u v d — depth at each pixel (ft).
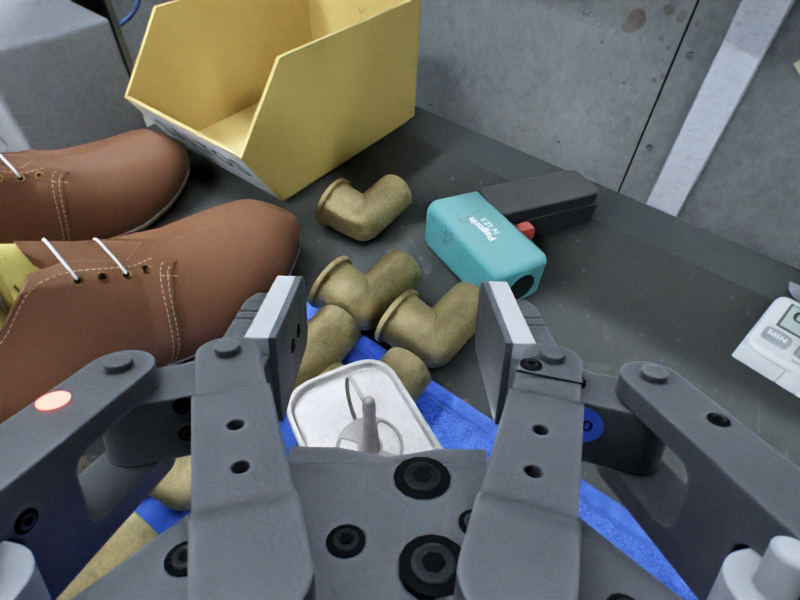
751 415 1.129
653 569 0.895
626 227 1.545
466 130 1.876
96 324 0.978
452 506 0.231
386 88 1.675
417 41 1.691
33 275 0.902
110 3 2.604
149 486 0.327
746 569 0.233
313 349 1.039
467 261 1.276
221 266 1.140
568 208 1.455
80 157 1.331
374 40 1.518
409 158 1.737
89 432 0.272
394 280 1.207
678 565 0.290
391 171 1.682
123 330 1.015
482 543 0.181
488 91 2.382
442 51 2.412
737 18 1.617
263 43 1.787
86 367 0.313
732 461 0.260
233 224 1.211
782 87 1.694
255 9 1.699
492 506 0.197
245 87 1.812
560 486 0.218
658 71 1.895
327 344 1.058
